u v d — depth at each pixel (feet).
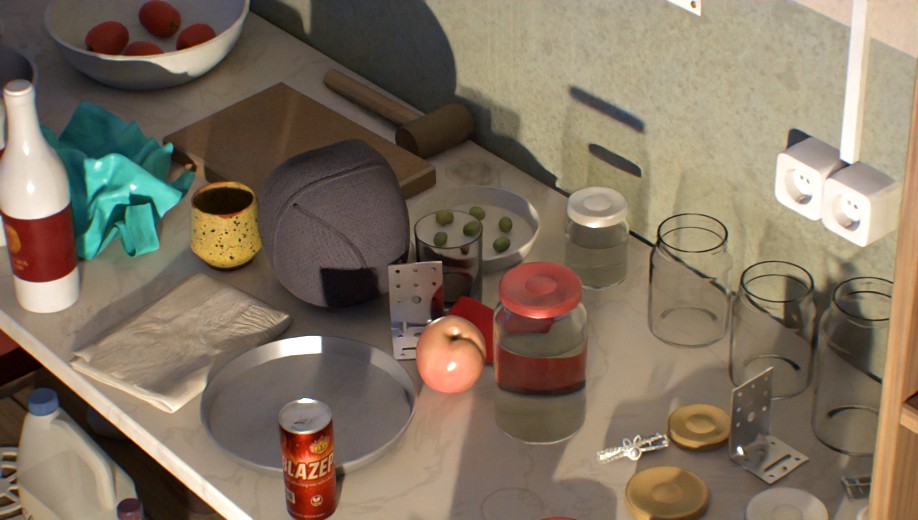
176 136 9.256
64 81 9.847
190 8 10.247
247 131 9.277
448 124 9.209
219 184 8.615
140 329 8.272
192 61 9.625
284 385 8.002
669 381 7.994
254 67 9.915
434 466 7.632
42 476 10.195
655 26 8.196
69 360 8.165
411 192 8.989
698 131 8.244
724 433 7.683
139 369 8.072
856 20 7.331
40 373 12.092
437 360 7.822
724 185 8.251
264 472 7.583
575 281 7.513
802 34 7.613
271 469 7.555
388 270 8.122
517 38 8.881
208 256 8.517
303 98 9.490
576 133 8.828
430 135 9.158
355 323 8.319
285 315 8.272
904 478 6.408
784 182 7.757
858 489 7.470
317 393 7.961
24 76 9.538
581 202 8.373
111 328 8.279
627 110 8.520
